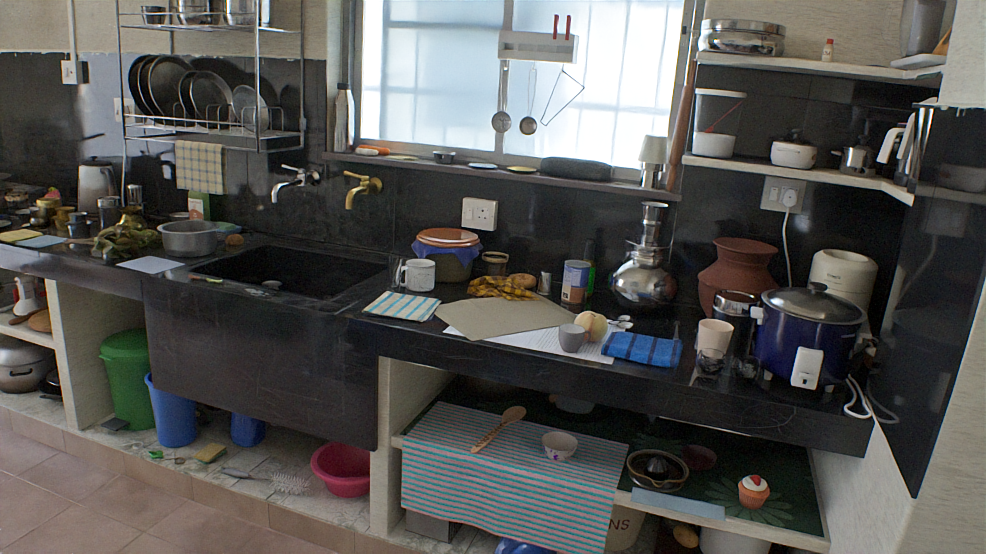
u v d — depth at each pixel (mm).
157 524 1954
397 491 1860
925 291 1111
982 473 954
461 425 1834
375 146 2292
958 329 939
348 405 1727
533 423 1873
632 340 1588
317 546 1933
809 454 1798
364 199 2221
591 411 1868
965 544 990
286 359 1757
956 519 986
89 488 2085
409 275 1869
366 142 2299
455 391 2034
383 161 2148
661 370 1467
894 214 1687
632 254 1790
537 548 1711
